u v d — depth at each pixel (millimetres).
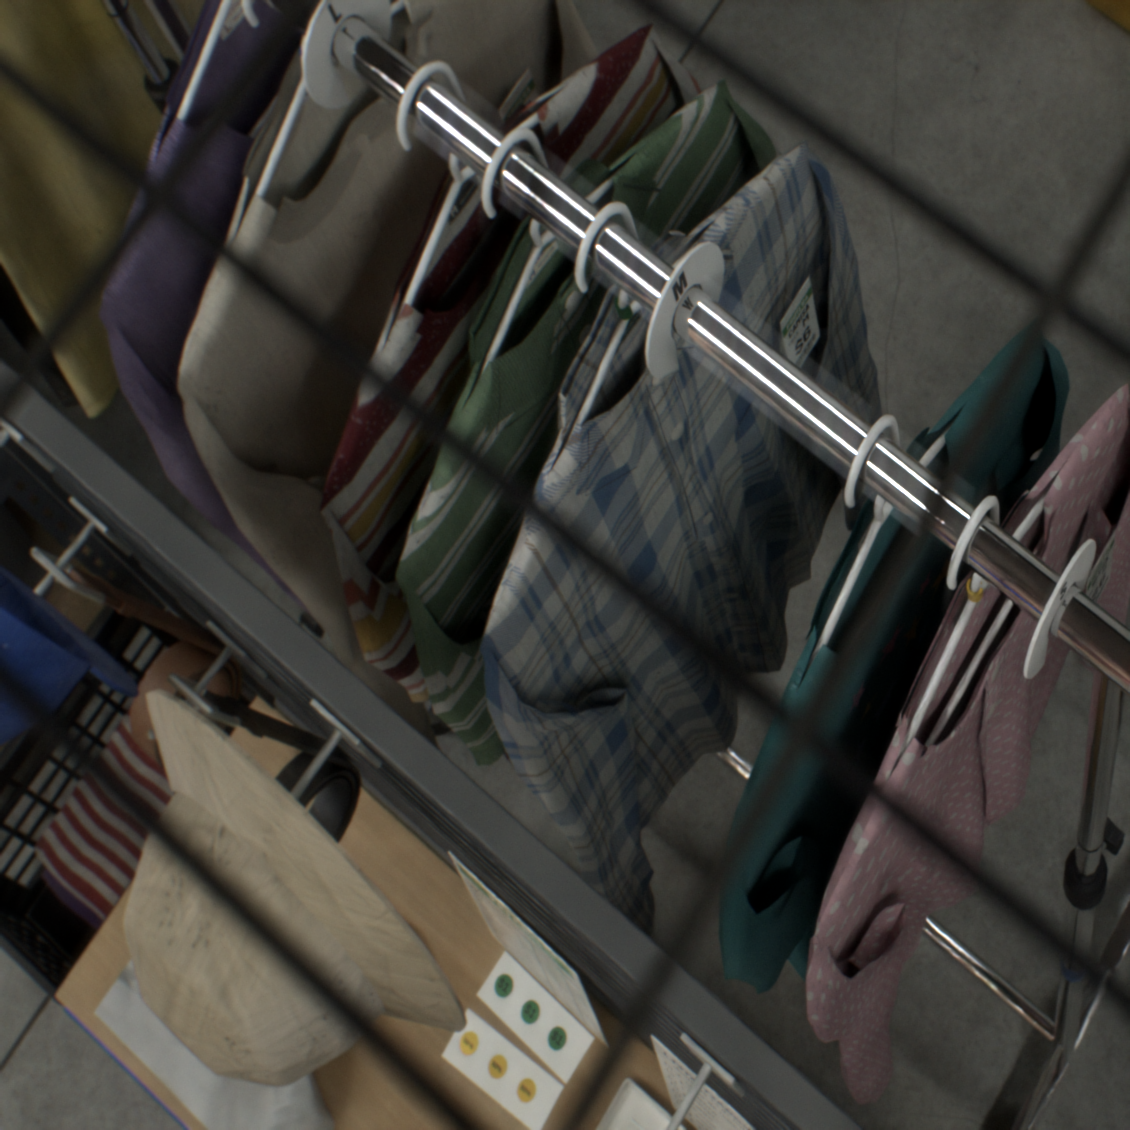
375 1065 1734
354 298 1619
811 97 3090
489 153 1303
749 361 1254
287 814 1035
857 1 3145
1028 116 3077
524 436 1489
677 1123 1038
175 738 1079
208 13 1473
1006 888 195
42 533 2741
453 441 211
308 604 1780
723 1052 879
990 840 2719
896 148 3060
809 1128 869
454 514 1444
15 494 2434
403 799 1408
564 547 209
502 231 1482
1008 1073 2620
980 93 3090
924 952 2671
